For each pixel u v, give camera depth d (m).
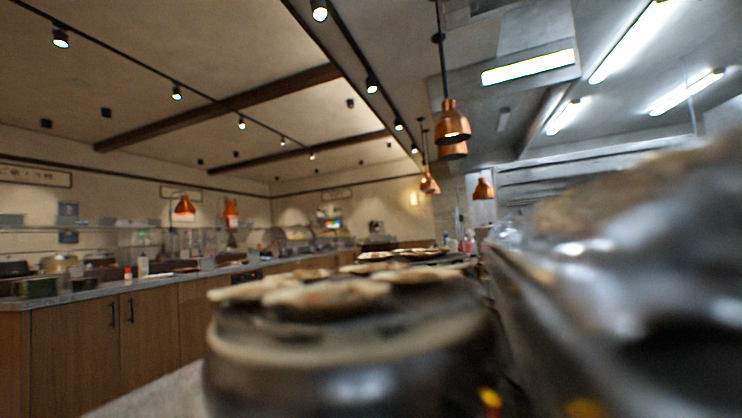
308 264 3.614
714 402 0.063
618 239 0.130
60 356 1.407
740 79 3.587
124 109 3.551
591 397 0.088
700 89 3.783
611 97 3.792
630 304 0.098
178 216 5.675
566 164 0.804
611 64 2.856
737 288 0.086
